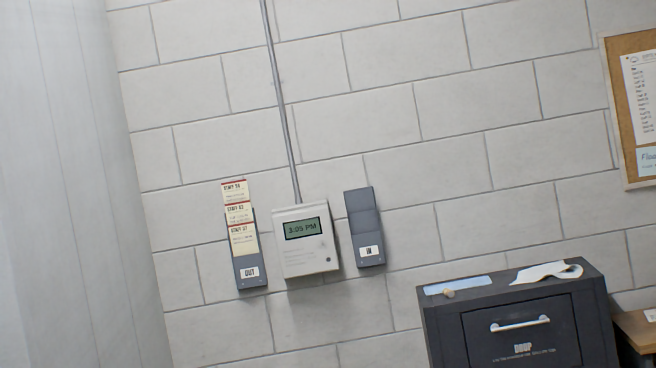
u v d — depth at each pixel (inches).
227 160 237.09
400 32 235.79
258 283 235.89
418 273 238.14
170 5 235.60
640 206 237.41
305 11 235.62
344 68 236.16
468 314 217.57
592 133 236.72
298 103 236.51
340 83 236.31
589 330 217.60
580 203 237.40
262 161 237.09
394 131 236.76
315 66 236.15
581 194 237.31
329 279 238.22
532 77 236.19
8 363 143.63
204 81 236.33
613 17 235.59
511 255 237.93
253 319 238.64
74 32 202.32
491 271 238.10
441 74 236.19
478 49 235.94
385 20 235.68
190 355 239.02
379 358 238.99
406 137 236.81
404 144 236.88
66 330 162.83
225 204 236.04
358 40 235.88
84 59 206.45
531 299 217.39
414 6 235.54
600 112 236.51
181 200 237.49
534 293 217.28
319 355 238.98
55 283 161.56
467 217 237.57
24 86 163.95
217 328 238.74
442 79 236.24
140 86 236.39
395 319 238.60
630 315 233.86
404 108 236.53
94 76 212.32
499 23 235.68
